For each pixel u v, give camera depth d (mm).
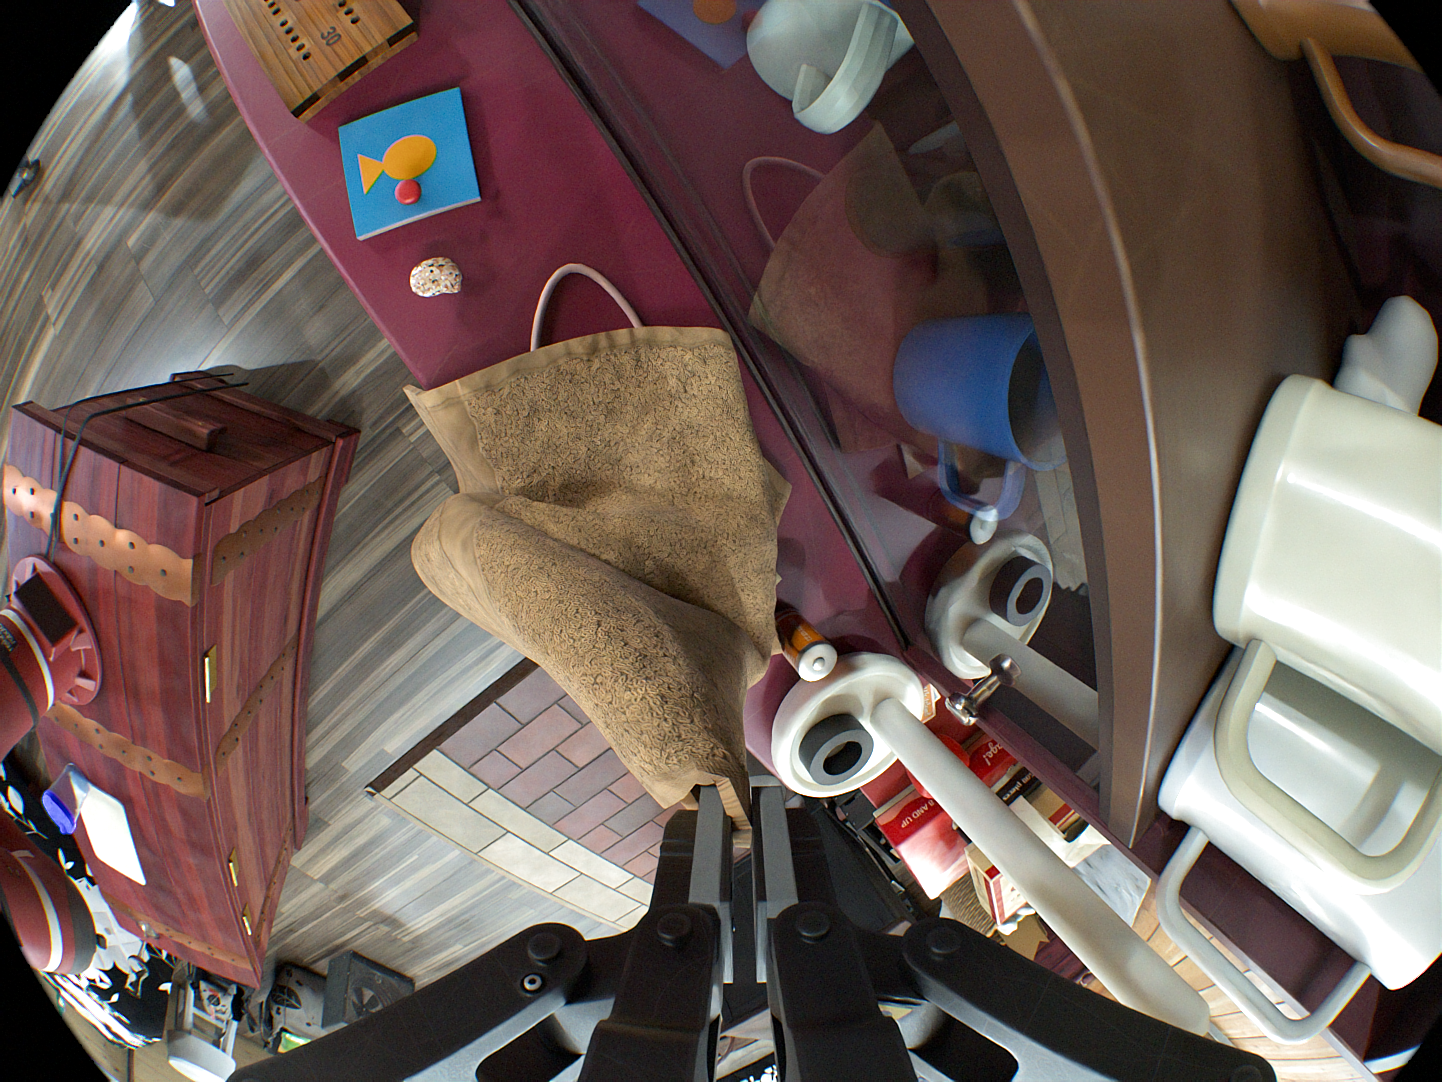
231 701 502
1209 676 144
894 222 266
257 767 626
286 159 143
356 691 951
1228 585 106
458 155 174
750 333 259
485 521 185
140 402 343
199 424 428
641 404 244
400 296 194
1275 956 113
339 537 842
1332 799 93
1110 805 194
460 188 181
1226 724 106
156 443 378
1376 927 59
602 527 224
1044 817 583
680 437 250
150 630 344
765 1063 1610
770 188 236
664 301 241
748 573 262
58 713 279
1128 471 90
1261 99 64
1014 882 229
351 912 1131
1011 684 313
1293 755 111
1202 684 143
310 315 686
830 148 237
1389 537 62
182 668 373
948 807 283
